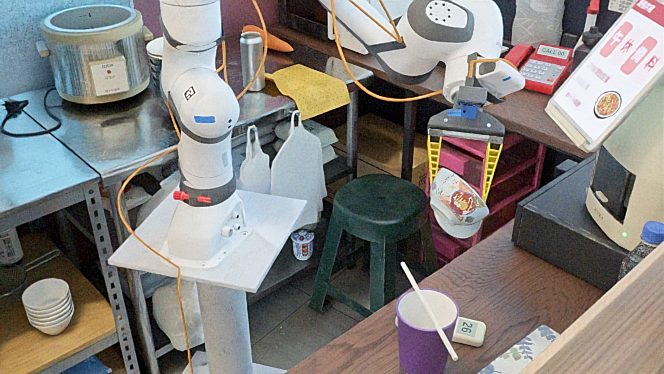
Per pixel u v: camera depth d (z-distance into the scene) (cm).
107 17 198.5
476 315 116.1
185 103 124.9
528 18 213.9
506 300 119.4
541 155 229.6
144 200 209.2
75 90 185.0
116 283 174.3
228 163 139.8
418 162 258.7
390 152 265.7
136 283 182.5
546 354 65.4
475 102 98.9
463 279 124.5
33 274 199.3
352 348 109.5
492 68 102.0
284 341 220.7
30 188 152.5
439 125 105.0
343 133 280.0
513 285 122.9
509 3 230.9
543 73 199.2
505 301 119.2
